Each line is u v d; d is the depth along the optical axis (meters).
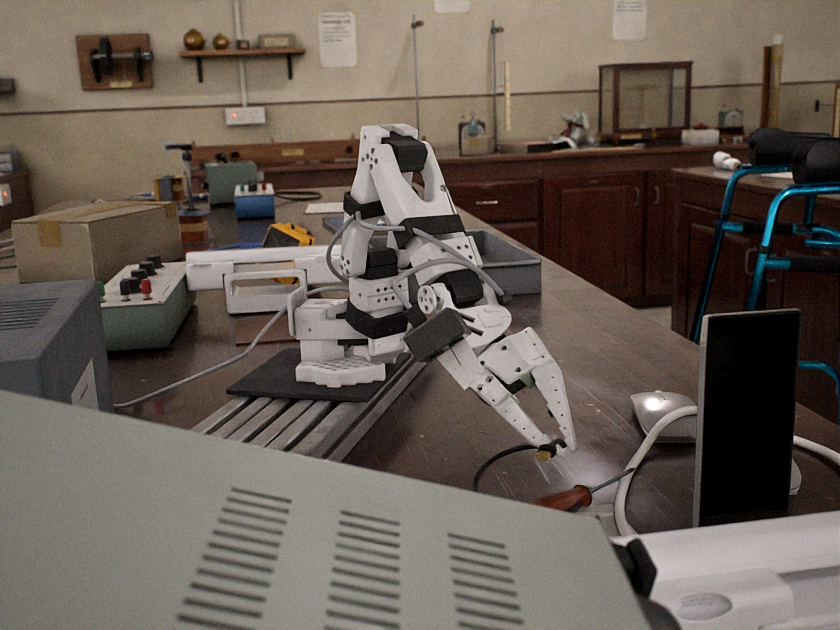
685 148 4.716
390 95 5.190
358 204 0.799
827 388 2.536
